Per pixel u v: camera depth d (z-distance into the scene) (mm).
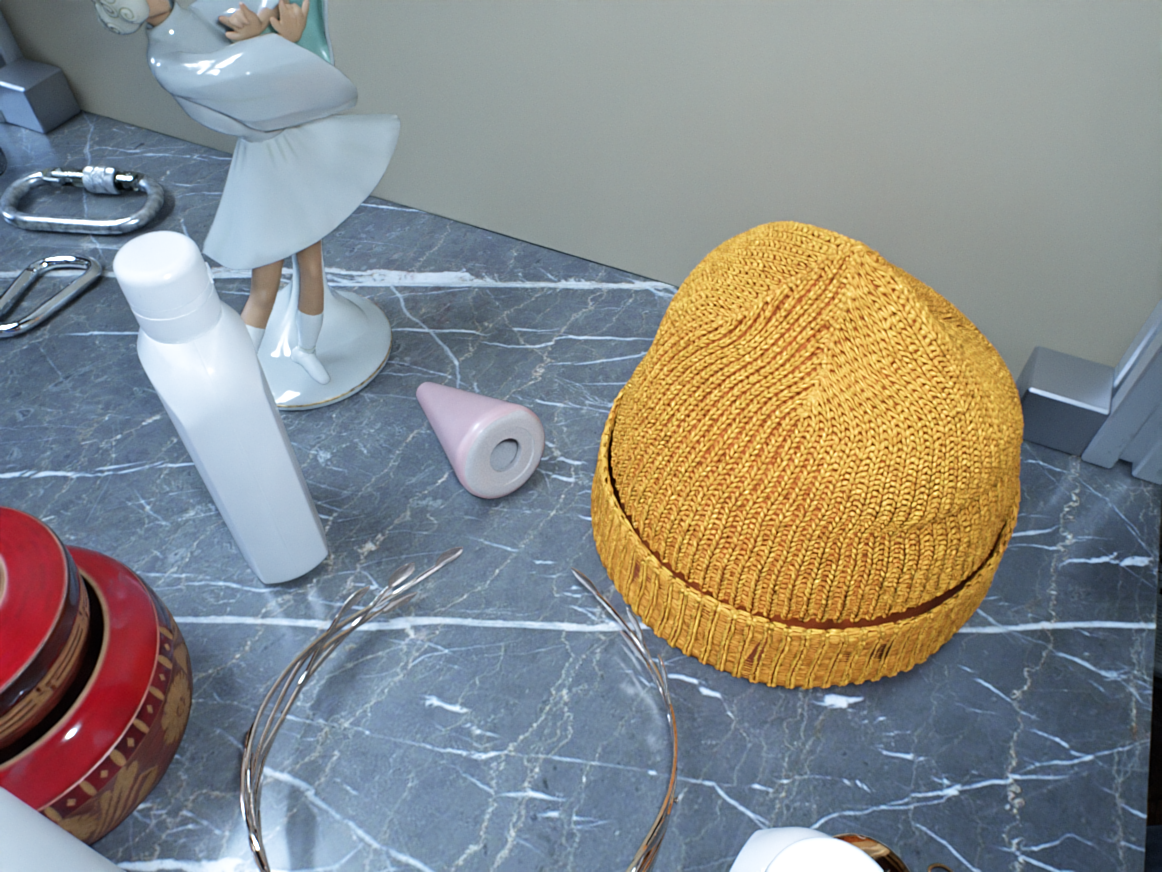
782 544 332
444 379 498
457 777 357
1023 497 448
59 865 211
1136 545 430
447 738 367
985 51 381
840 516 320
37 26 631
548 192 540
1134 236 410
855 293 321
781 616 353
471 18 477
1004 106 394
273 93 358
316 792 353
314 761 360
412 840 341
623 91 469
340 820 346
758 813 349
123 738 309
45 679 284
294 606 406
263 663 388
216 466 340
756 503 332
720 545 343
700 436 344
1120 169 392
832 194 460
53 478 452
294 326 497
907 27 388
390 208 600
